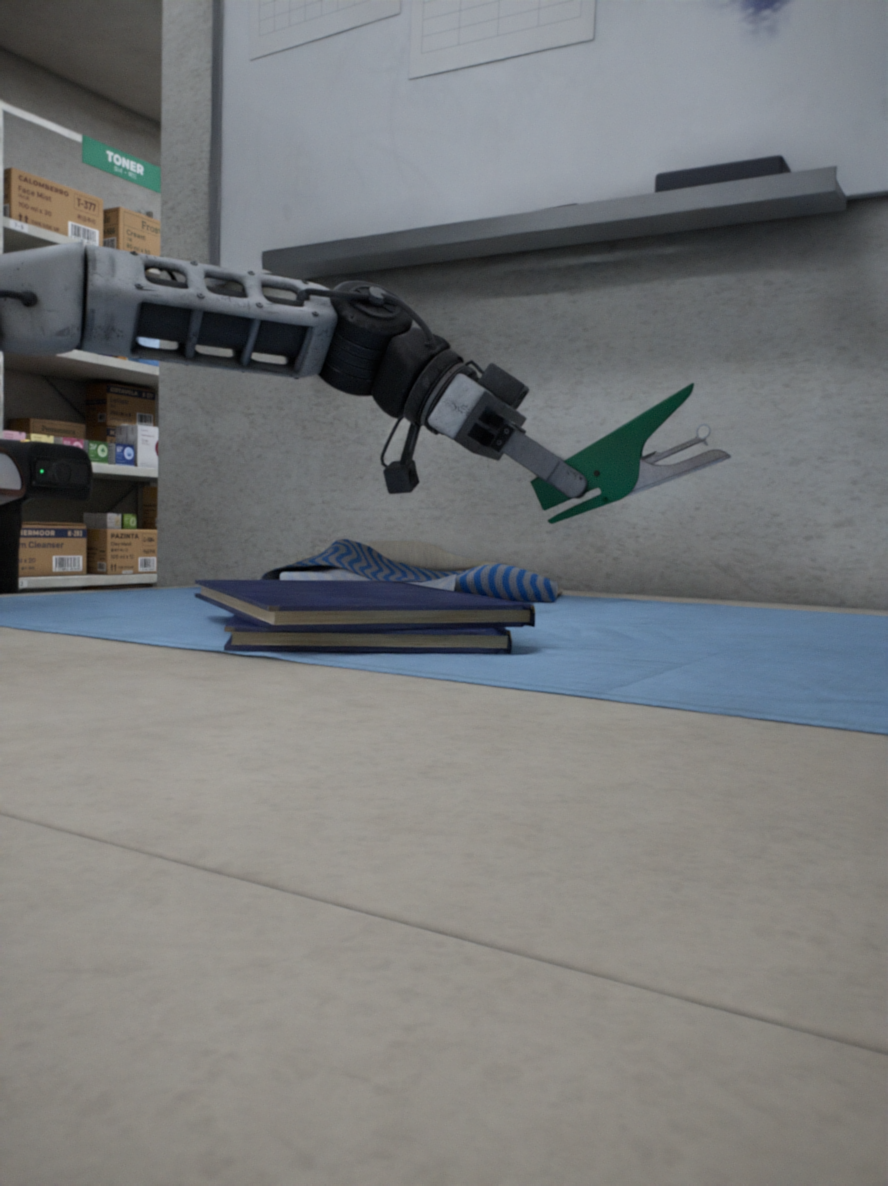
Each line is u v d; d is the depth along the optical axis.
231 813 0.204
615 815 0.211
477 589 0.789
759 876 0.176
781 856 0.187
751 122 0.885
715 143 0.901
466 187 1.032
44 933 0.143
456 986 0.130
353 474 1.137
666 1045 0.117
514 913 0.156
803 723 0.318
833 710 0.343
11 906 0.152
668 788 0.235
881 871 0.180
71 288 0.725
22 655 0.423
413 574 0.895
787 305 0.888
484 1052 0.114
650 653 0.489
